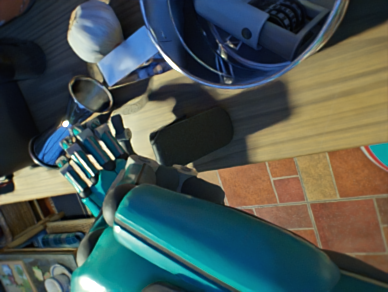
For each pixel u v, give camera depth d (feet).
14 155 1.170
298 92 0.772
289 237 0.175
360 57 0.691
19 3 0.979
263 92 0.811
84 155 0.833
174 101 0.941
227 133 0.861
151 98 0.976
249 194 4.310
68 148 0.827
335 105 0.743
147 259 0.191
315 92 0.754
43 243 5.751
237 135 0.881
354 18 0.674
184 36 0.647
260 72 0.659
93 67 1.045
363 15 0.666
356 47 0.689
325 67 0.728
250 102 0.835
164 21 0.600
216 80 0.556
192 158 0.794
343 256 0.183
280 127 0.819
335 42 0.704
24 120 1.228
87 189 0.810
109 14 0.852
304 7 0.620
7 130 1.166
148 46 0.574
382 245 3.703
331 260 0.171
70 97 0.947
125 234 0.196
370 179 3.545
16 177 1.453
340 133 0.756
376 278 0.164
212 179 4.512
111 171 0.821
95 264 0.205
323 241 4.024
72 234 5.371
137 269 0.189
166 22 0.605
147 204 0.196
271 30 0.576
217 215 0.185
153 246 0.185
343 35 0.693
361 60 0.692
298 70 0.757
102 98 1.042
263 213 4.299
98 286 0.196
